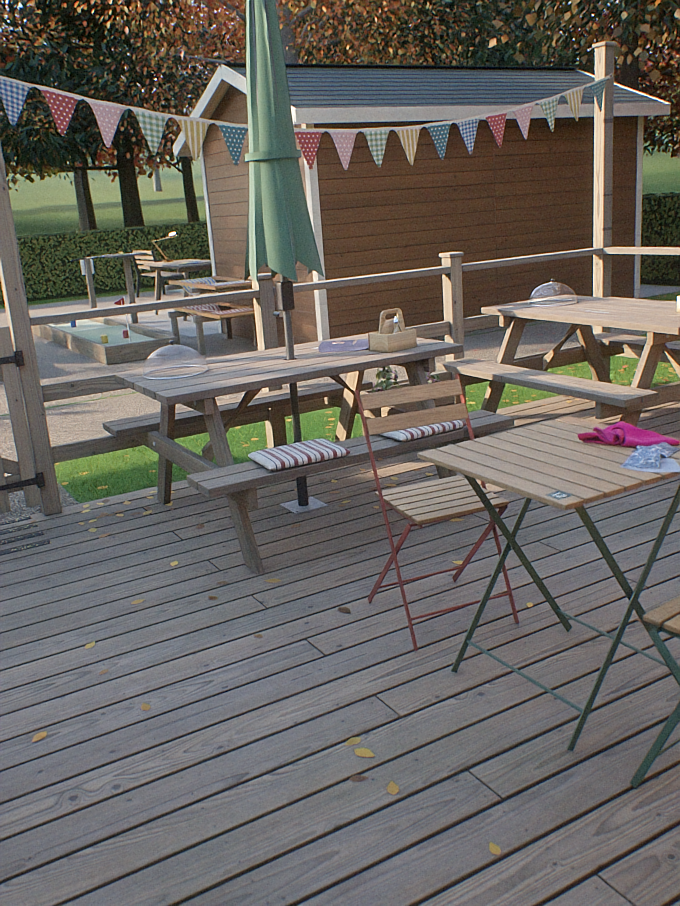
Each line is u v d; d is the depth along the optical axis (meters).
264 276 4.821
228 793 2.254
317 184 8.179
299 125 8.132
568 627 2.936
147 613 3.308
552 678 2.672
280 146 3.813
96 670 2.917
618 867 1.916
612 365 7.162
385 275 5.227
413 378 4.217
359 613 3.183
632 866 1.916
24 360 4.281
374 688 2.688
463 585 3.364
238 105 9.137
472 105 8.716
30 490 4.406
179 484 4.853
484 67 10.362
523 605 3.152
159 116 4.355
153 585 3.553
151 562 3.791
